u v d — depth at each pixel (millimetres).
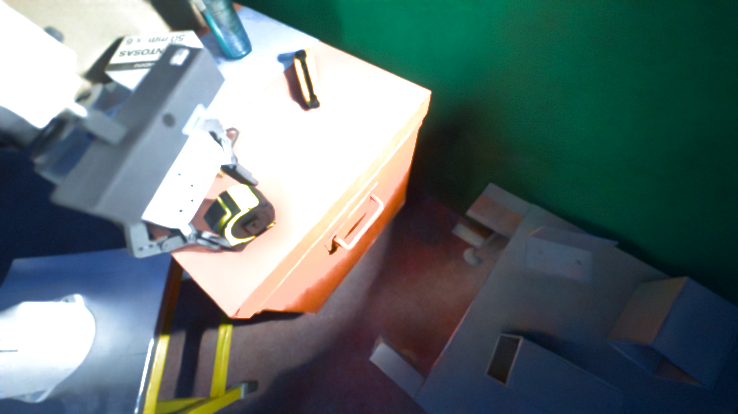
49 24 415
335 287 760
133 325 479
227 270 346
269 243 357
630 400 403
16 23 143
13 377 390
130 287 509
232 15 457
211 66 169
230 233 309
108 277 522
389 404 761
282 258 346
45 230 1124
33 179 1251
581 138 475
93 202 125
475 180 761
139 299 498
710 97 332
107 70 432
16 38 140
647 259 586
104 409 428
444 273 897
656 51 331
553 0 357
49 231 1120
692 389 401
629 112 399
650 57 339
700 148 377
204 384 827
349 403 771
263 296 364
